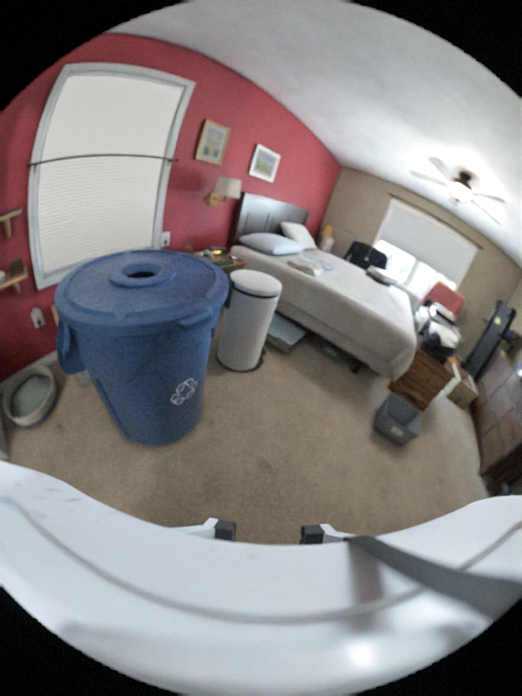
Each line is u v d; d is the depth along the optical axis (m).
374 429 1.511
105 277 0.614
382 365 1.728
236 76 0.754
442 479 1.198
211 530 0.072
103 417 1.011
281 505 0.946
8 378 0.749
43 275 0.802
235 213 1.994
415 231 2.982
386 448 1.384
